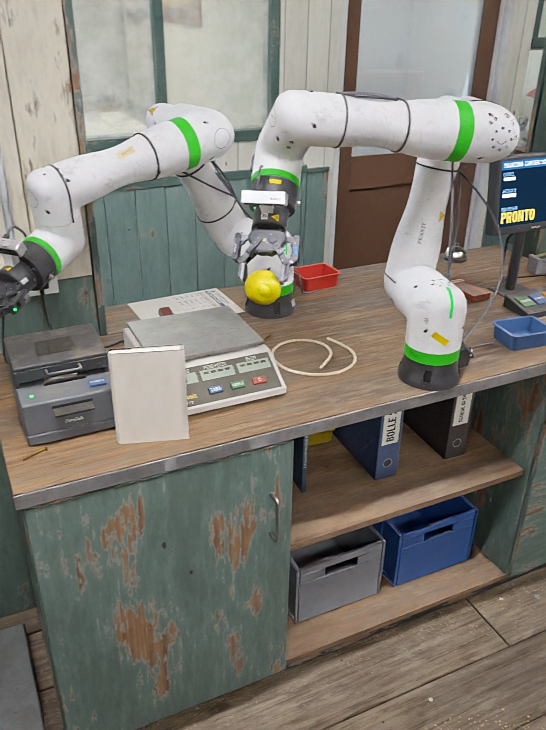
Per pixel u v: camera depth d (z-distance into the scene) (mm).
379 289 2281
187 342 1687
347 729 1912
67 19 1568
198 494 1538
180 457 1466
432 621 2245
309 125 1359
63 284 1837
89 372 1561
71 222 1560
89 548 1474
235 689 2010
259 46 3650
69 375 1529
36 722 1826
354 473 2069
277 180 1447
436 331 1644
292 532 1840
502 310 2148
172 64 4935
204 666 1801
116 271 3245
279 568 1761
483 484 2042
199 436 1520
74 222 1568
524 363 1844
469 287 2251
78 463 1427
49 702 1968
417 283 1687
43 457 1443
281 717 1940
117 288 3283
